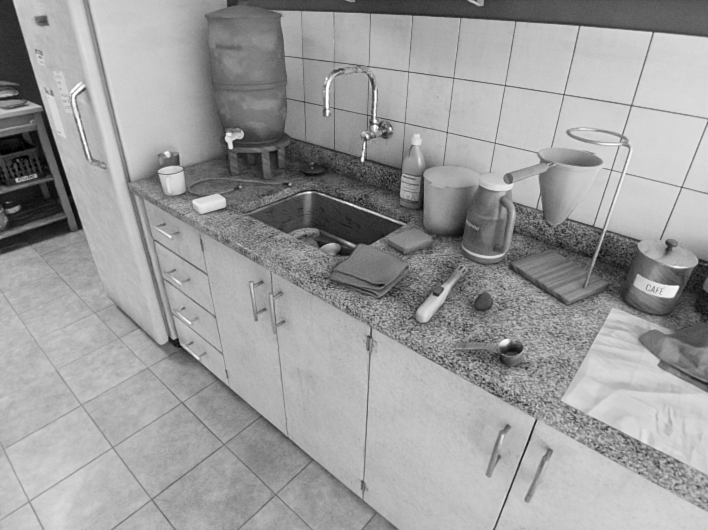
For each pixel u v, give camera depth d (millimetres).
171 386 1865
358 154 1546
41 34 1476
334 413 1249
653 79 903
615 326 890
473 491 969
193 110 1667
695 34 829
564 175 690
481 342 845
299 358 1258
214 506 1422
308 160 1710
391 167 1467
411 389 973
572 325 893
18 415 1703
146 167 1606
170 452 1590
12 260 2719
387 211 1383
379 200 1426
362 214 1457
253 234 1209
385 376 1018
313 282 1012
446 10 1148
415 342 849
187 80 1605
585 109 1016
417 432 1022
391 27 1265
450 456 975
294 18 1493
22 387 1829
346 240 1548
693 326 860
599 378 765
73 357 1997
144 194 1456
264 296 1252
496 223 1032
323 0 1394
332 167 1637
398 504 1215
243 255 1165
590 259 1126
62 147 1795
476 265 1090
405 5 1218
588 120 1021
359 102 1452
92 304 2346
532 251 1156
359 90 1433
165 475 1511
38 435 1627
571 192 704
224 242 1207
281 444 1635
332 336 1100
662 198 980
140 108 1511
